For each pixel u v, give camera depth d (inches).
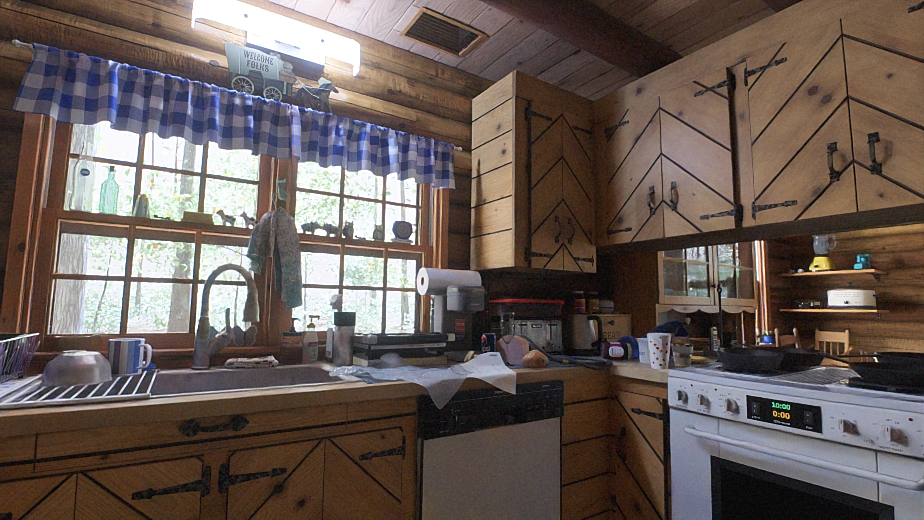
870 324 151.25
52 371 42.65
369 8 73.04
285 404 44.30
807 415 46.55
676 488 59.97
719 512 54.94
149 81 58.82
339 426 48.03
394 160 75.83
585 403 69.39
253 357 64.80
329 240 74.35
